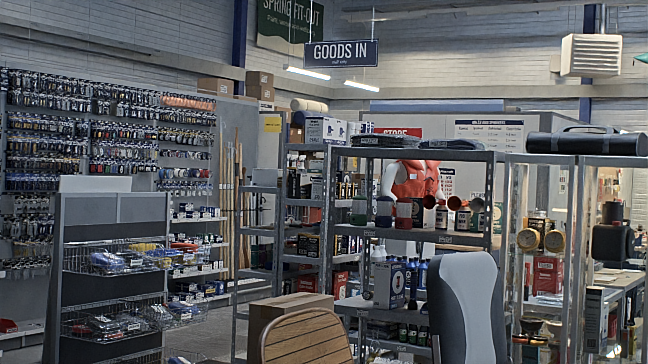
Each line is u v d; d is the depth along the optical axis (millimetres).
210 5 12985
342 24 16296
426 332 5528
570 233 3801
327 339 3183
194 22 12661
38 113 7635
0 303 7358
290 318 2999
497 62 14719
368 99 15957
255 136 10713
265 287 10361
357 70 16124
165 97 9004
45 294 7799
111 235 5313
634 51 13563
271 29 14392
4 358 6744
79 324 5106
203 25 12855
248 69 13666
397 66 15692
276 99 14744
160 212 5739
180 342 7637
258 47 14192
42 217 7582
